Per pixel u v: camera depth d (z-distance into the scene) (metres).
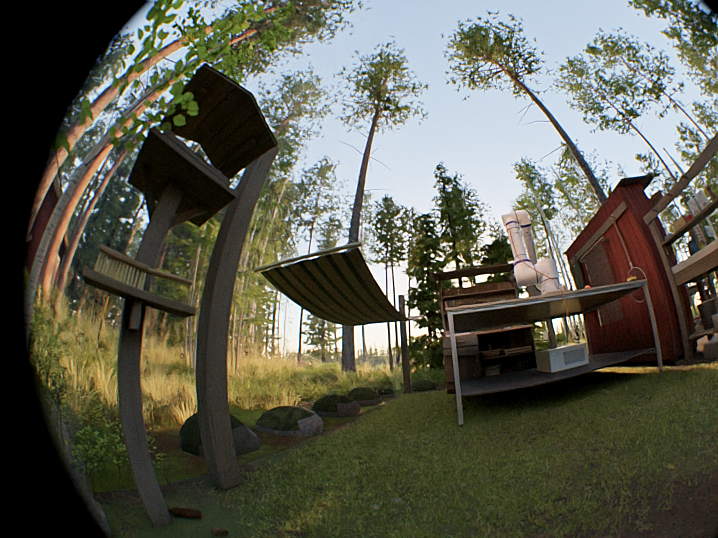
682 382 0.742
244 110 0.471
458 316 1.857
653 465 0.314
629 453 0.444
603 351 2.514
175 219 0.369
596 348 2.704
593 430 0.754
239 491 0.397
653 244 1.504
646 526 0.131
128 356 0.192
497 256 5.723
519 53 5.039
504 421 1.308
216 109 0.399
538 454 0.722
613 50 6.162
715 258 0.719
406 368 3.366
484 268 3.275
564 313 2.484
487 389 1.524
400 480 0.678
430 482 0.647
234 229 0.683
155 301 0.262
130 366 0.191
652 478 0.266
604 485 0.363
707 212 0.726
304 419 1.250
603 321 2.394
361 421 1.652
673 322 1.263
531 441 0.891
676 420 0.443
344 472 0.730
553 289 1.534
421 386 3.492
